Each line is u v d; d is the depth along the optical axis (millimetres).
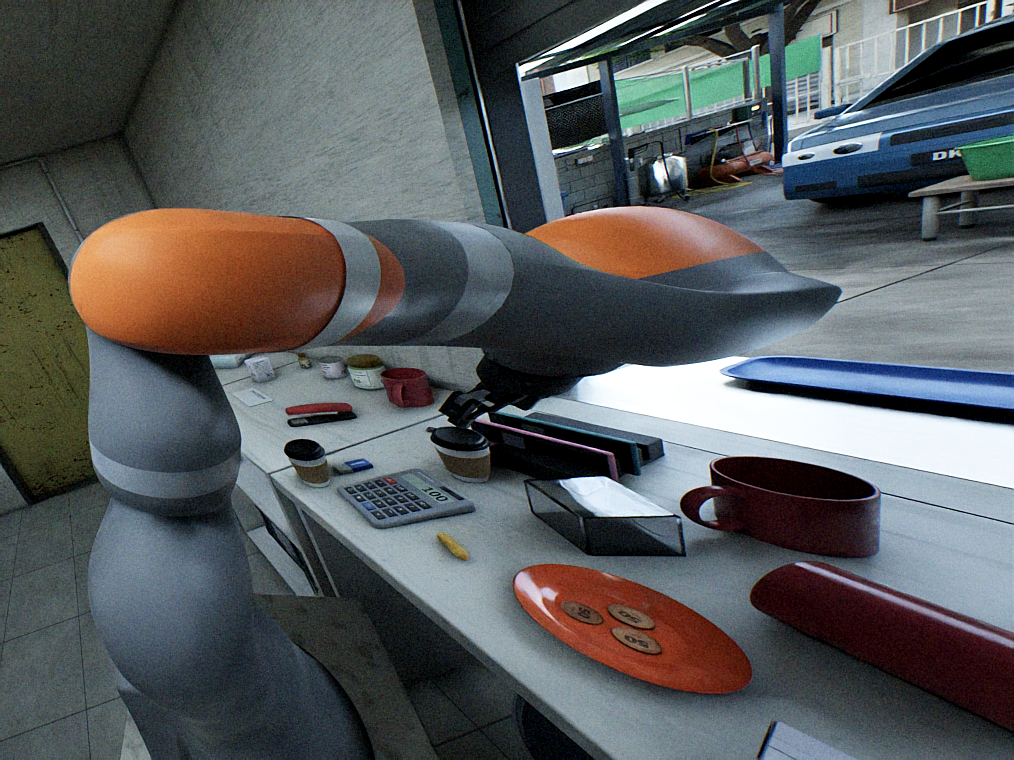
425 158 633
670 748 274
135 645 291
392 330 234
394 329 233
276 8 740
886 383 517
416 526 515
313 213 927
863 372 544
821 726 265
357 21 621
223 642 288
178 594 300
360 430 772
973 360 1267
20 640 1273
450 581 432
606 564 403
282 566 1173
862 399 507
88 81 1242
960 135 2351
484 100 636
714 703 289
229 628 295
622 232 264
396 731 406
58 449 2147
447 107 580
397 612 809
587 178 4938
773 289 217
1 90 1148
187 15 976
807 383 556
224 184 1214
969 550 331
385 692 441
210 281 161
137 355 297
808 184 2878
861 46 6060
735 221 3345
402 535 508
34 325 1989
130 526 367
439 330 245
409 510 531
